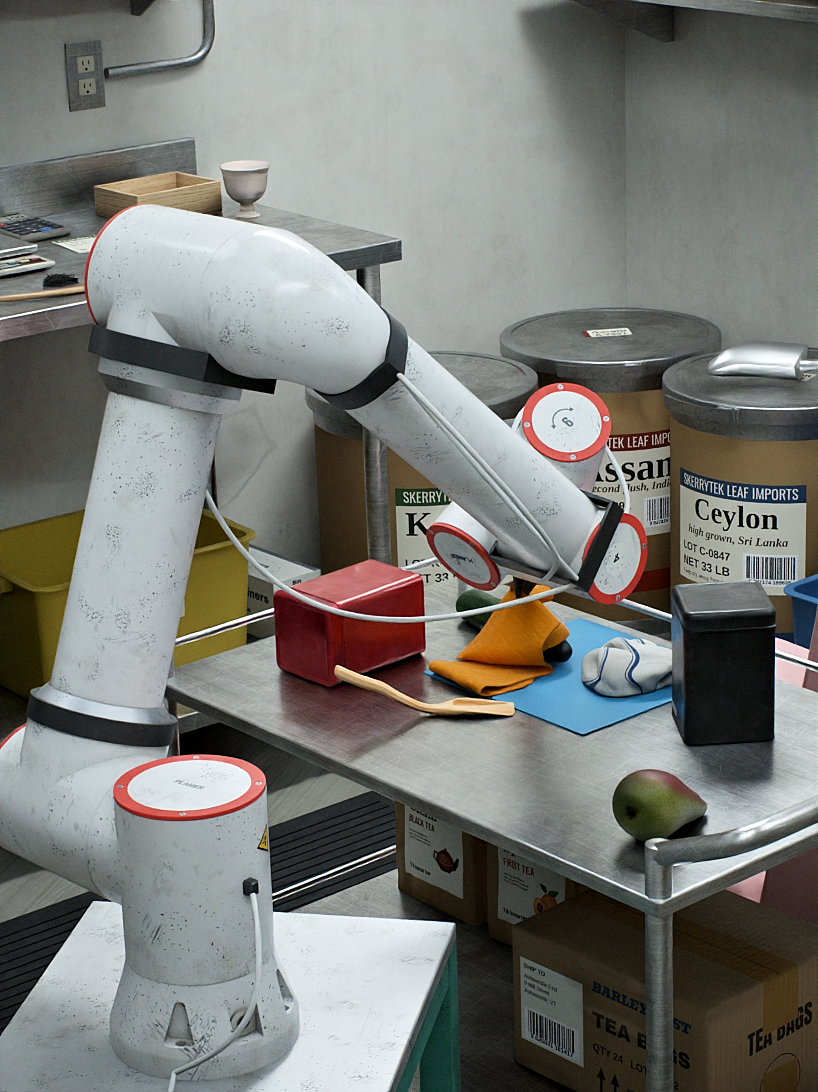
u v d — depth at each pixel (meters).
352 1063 2.052
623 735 2.510
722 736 2.479
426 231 5.036
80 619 2.105
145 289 2.064
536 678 2.649
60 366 4.611
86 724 2.088
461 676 2.626
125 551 2.090
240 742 4.633
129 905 2.035
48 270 4.104
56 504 4.672
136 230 2.094
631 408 4.905
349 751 2.496
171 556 2.102
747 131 5.016
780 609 4.667
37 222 4.369
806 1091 2.483
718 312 5.189
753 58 4.961
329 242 4.226
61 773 2.096
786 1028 2.440
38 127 4.474
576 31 5.147
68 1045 2.094
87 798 2.069
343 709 2.594
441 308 5.103
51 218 4.477
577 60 5.165
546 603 2.857
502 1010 2.674
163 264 2.053
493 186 5.110
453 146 5.028
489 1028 2.641
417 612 2.702
